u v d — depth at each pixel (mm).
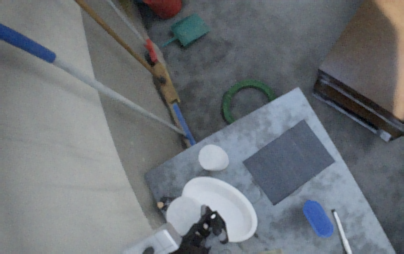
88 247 380
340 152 1808
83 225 400
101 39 905
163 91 1470
